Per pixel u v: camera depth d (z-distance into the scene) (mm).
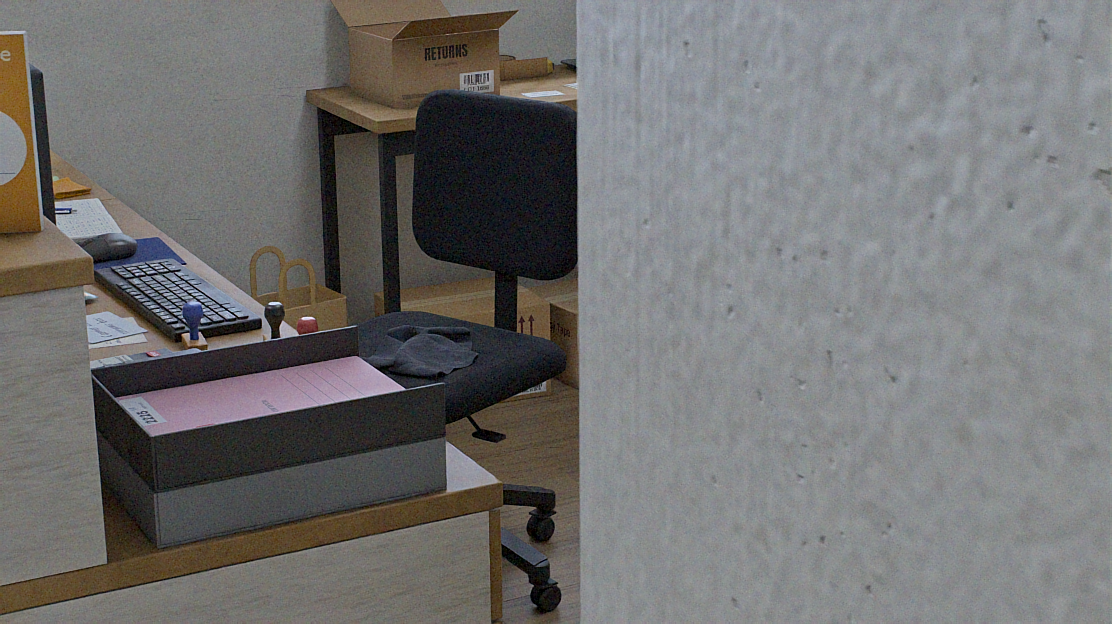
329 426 2142
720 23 487
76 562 2029
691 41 500
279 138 4632
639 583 571
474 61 4466
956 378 424
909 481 445
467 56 4453
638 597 572
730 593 524
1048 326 395
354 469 2170
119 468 2179
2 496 1972
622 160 542
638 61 526
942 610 441
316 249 4753
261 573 2136
